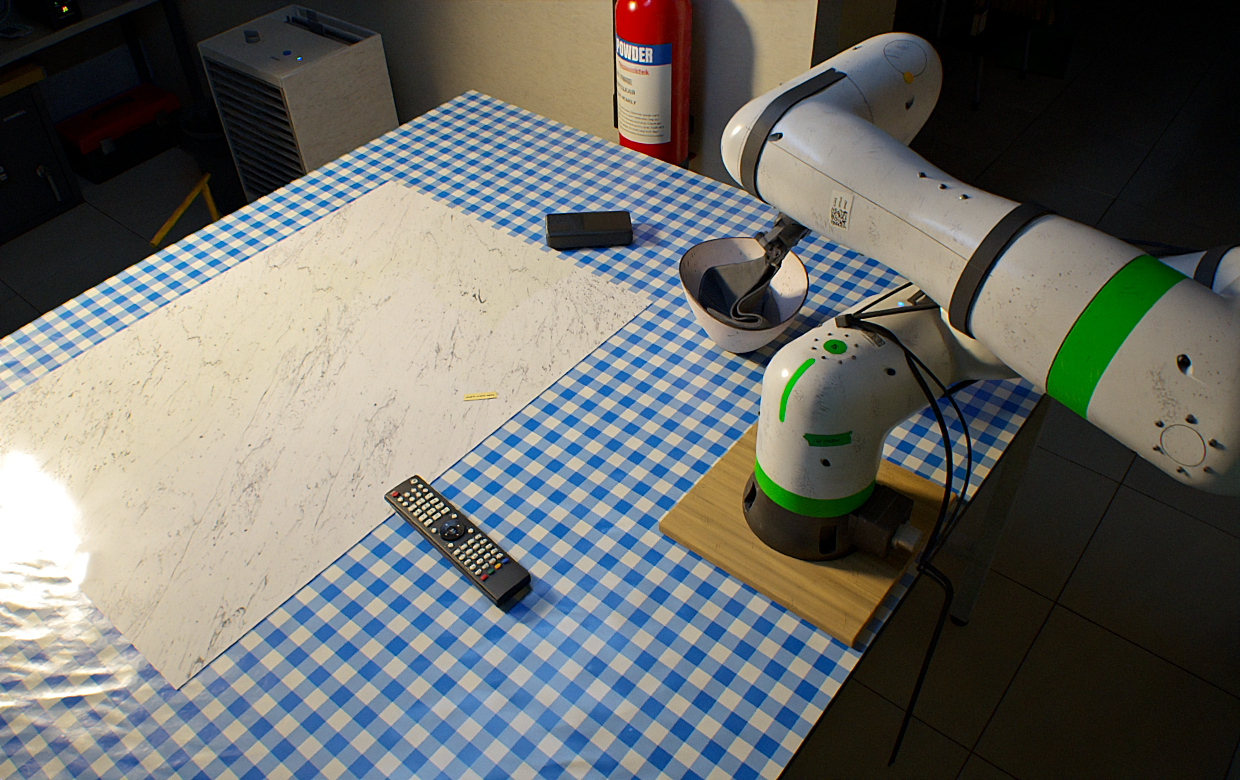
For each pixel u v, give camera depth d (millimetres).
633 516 1160
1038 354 694
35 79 2921
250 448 1267
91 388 1366
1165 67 3723
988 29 3472
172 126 3436
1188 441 625
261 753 955
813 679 995
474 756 946
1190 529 2062
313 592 1096
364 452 1254
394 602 1082
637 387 1330
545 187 1732
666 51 1800
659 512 1163
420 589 1093
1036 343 692
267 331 1448
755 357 1369
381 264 1568
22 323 2742
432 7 2373
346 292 1514
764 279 1247
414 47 2505
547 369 1363
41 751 957
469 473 1222
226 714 987
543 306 1472
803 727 957
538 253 1578
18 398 1356
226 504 1197
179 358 1408
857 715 1779
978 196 754
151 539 1159
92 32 3347
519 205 1690
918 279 780
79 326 1475
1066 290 674
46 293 2846
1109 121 3399
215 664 1031
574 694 991
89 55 3375
